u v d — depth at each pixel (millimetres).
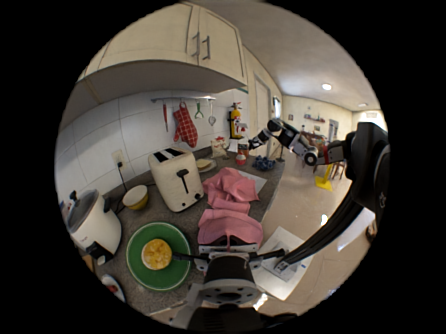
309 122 3151
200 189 357
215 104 776
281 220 1042
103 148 238
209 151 850
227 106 899
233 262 72
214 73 347
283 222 1006
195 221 285
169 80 322
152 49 93
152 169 249
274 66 1235
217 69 323
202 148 798
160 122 486
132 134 370
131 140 375
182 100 544
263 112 1943
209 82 464
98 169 224
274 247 442
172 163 261
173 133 578
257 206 325
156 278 85
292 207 1186
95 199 99
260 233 236
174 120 555
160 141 523
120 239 147
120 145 326
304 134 3288
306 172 1967
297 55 557
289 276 209
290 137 330
